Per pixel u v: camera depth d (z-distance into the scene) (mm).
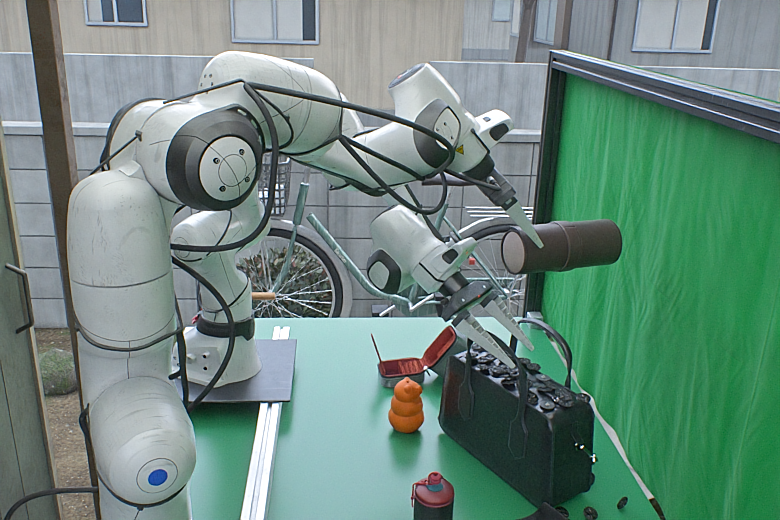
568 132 1837
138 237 756
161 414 795
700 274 1175
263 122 831
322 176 4192
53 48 1540
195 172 728
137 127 785
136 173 771
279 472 1387
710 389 1135
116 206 740
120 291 761
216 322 1577
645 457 1375
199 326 1605
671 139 1272
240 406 1604
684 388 1227
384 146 1071
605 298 1599
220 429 1518
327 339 1927
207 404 1608
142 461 759
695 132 1184
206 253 1458
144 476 761
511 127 1147
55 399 3660
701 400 1161
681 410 1237
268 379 1628
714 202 1131
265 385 1603
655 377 1332
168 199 806
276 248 4329
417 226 1344
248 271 3936
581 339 1729
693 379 1191
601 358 1612
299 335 1945
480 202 4299
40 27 1524
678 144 1241
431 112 1051
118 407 804
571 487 1301
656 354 1328
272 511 1282
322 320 2038
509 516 1286
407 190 1445
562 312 1878
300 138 878
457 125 1081
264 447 1406
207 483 1350
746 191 1039
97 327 774
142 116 792
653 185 1353
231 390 1579
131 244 753
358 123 1360
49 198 4148
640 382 1393
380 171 1089
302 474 1383
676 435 1255
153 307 788
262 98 808
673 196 1258
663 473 1308
